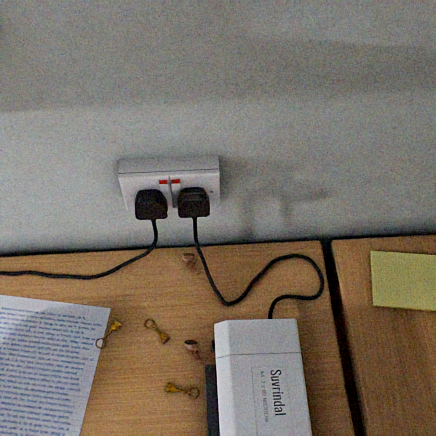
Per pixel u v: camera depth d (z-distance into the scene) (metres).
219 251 0.996
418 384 0.876
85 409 0.852
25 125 0.734
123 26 0.610
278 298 0.936
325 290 0.958
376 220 1.005
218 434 0.803
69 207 0.906
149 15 0.600
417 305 0.937
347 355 1.367
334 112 0.751
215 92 0.705
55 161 0.802
